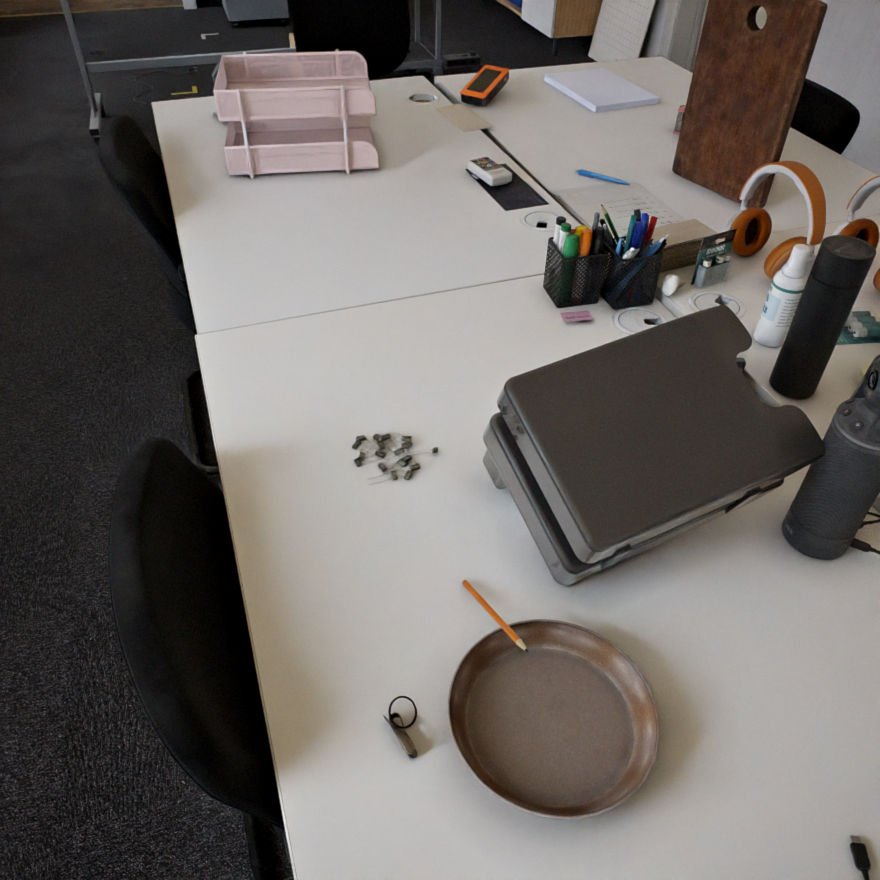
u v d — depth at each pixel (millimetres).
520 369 1191
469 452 1047
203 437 2145
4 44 5003
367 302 1335
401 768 719
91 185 3386
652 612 854
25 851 1332
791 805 697
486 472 1018
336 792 701
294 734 742
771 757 731
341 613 848
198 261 1436
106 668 1600
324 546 919
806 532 896
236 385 1152
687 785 710
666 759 728
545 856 662
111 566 786
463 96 2119
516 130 1985
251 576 885
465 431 1080
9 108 4105
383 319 1292
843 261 965
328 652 811
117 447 2110
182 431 2163
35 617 1693
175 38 5155
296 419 1095
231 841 1349
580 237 1251
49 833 1354
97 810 1385
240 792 695
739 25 1509
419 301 1336
